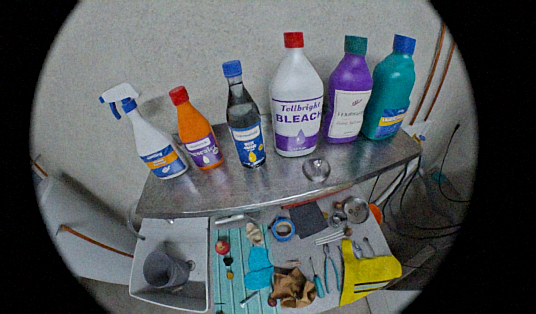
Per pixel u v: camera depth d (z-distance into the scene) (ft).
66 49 0.589
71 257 0.911
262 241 2.016
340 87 0.864
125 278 1.820
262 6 0.832
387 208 4.164
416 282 1.117
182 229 2.512
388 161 0.937
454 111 1.847
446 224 2.491
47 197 0.874
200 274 2.511
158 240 2.889
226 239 2.160
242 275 1.684
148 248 2.463
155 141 0.949
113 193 2.206
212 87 1.233
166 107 1.282
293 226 2.045
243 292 1.480
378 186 3.540
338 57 1.135
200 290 2.212
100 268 1.357
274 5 0.831
